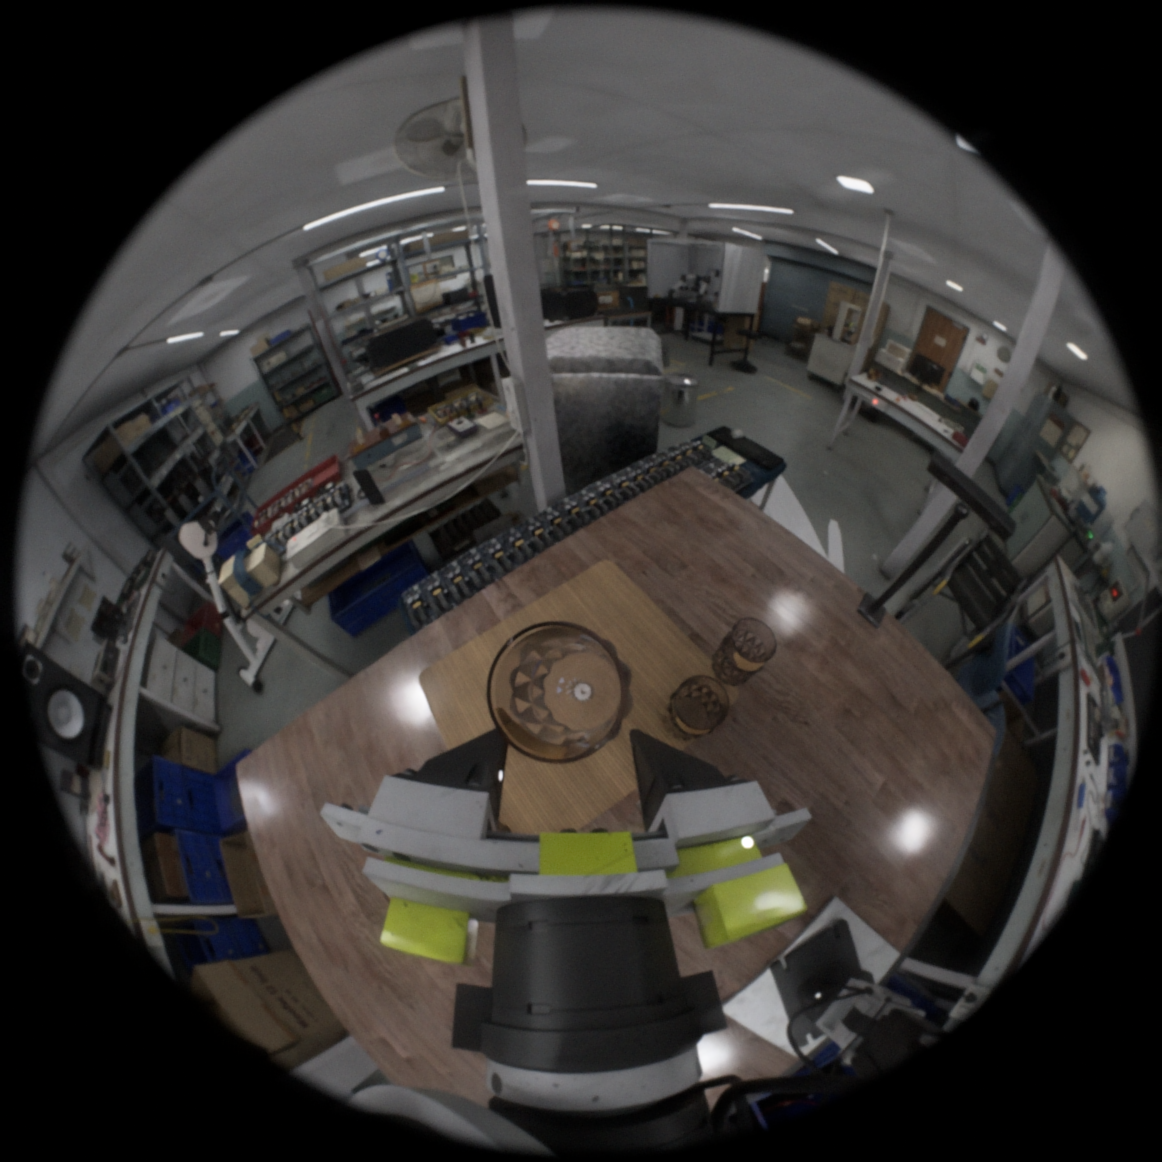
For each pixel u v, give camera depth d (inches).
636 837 4.03
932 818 10.28
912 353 126.37
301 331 137.74
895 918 7.06
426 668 19.56
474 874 2.98
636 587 22.55
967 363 92.88
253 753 14.92
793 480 86.19
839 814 12.51
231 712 48.35
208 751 38.56
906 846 9.88
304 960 6.16
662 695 18.03
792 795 13.82
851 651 18.48
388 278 62.19
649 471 55.40
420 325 77.61
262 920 20.22
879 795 12.49
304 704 51.82
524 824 14.06
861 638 18.94
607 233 215.12
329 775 14.98
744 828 3.67
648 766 5.28
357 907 9.98
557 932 2.09
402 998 6.45
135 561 41.90
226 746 42.83
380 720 17.53
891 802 11.98
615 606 21.74
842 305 102.66
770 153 23.94
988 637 24.26
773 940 8.78
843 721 15.80
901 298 106.19
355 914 9.64
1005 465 87.01
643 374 50.41
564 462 68.75
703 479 29.68
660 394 52.52
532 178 53.66
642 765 5.63
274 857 10.54
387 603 63.15
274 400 155.13
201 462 79.79
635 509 27.43
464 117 8.76
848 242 69.68
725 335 170.24
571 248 86.55
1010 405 20.31
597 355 48.87
